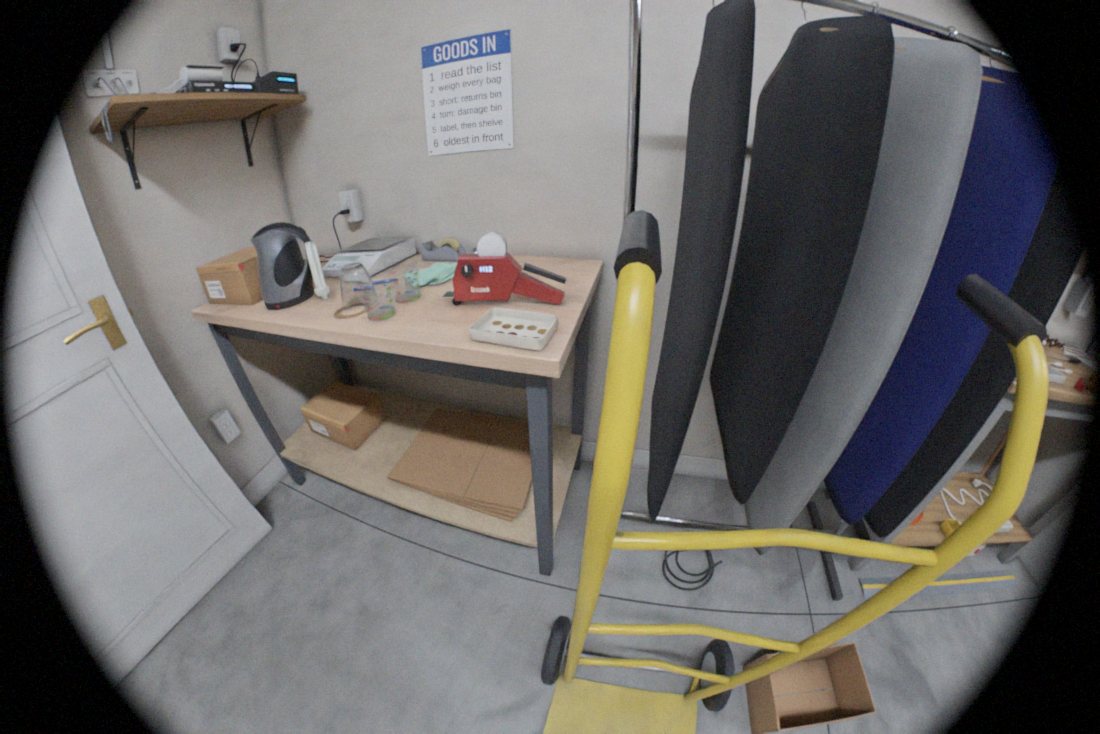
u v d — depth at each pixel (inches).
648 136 32.30
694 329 20.24
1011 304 6.06
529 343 22.23
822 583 35.33
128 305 26.12
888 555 8.10
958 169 9.37
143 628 22.26
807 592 34.78
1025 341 5.48
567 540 46.00
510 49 30.22
